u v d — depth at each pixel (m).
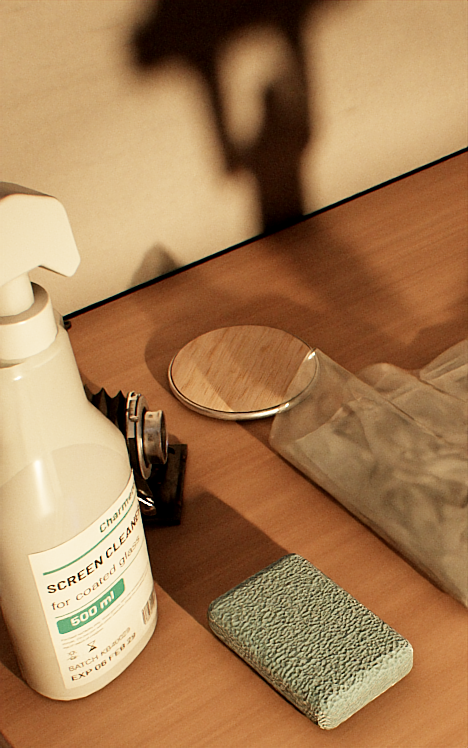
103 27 0.791
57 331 0.539
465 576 0.711
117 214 0.873
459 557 0.722
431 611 0.692
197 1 0.824
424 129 1.024
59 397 0.545
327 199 0.996
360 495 0.758
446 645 0.674
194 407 0.806
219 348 0.848
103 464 0.578
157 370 0.844
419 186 1.019
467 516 0.746
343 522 0.741
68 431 0.558
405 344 0.867
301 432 0.800
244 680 0.656
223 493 0.758
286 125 0.928
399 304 0.901
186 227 0.919
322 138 0.958
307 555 0.722
